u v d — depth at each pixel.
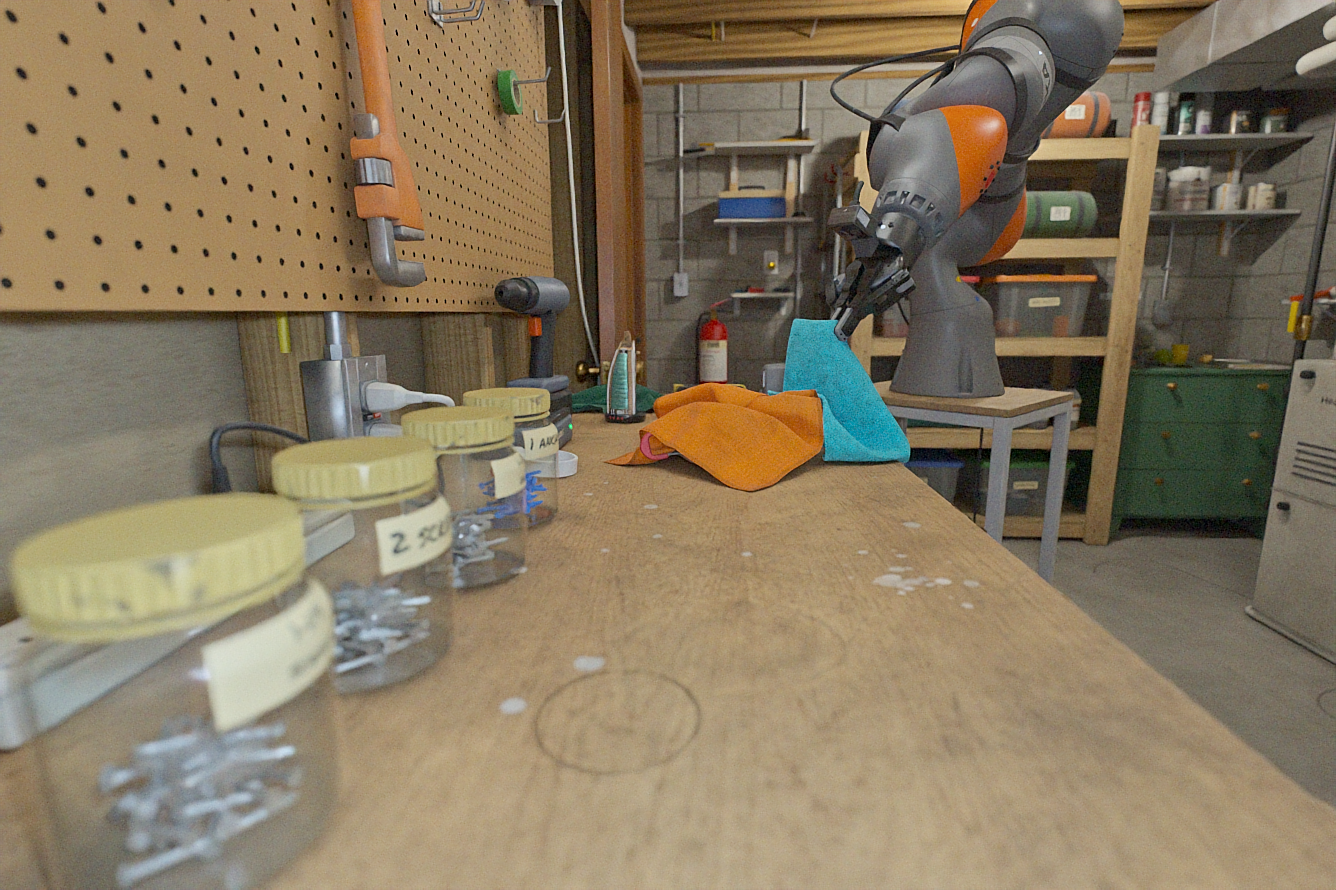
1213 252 3.122
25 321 0.446
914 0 2.457
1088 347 2.797
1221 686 1.820
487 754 0.260
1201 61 2.462
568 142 1.291
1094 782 0.243
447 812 0.230
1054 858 0.210
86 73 0.345
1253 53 2.327
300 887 0.200
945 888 0.199
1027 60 0.865
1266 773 0.248
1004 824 0.224
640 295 3.206
